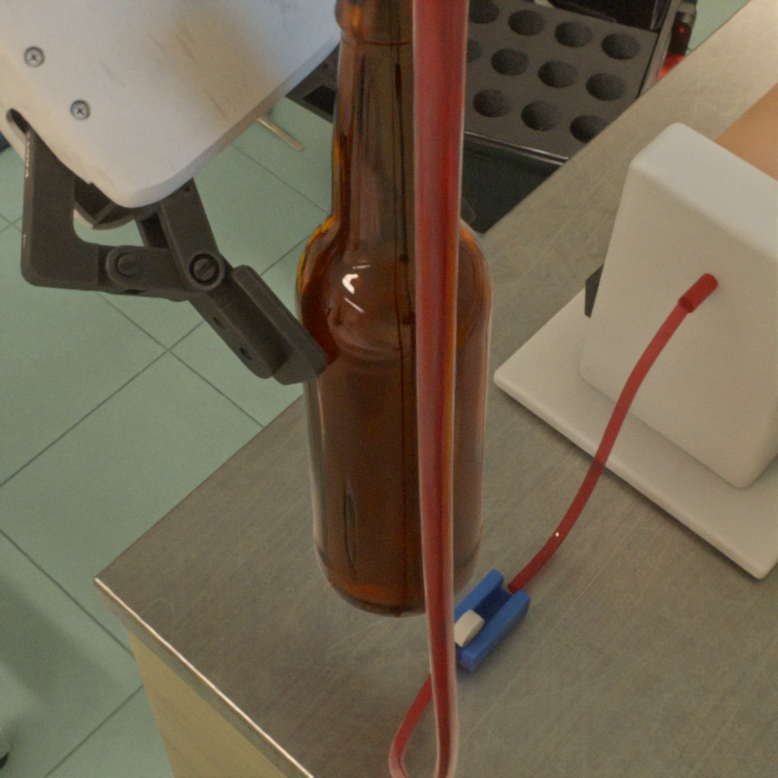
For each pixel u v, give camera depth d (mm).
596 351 631
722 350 565
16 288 1680
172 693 660
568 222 731
